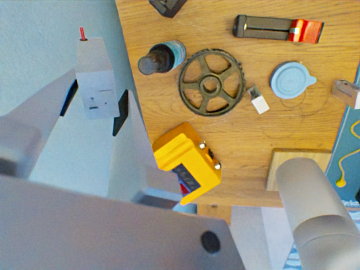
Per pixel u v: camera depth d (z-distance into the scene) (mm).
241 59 308
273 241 1839
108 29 331
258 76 316
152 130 419
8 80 171
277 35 243
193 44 310
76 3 254
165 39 314
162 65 223
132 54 338
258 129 368
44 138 62
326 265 198
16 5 174
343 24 252
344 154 356
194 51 316
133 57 341
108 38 332
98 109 90
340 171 378
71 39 248
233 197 481
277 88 303
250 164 416
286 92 302
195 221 51
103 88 84
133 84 429
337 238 217
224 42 299
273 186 415
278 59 296
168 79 351
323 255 209
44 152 212
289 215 299
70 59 248
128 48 334
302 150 363
